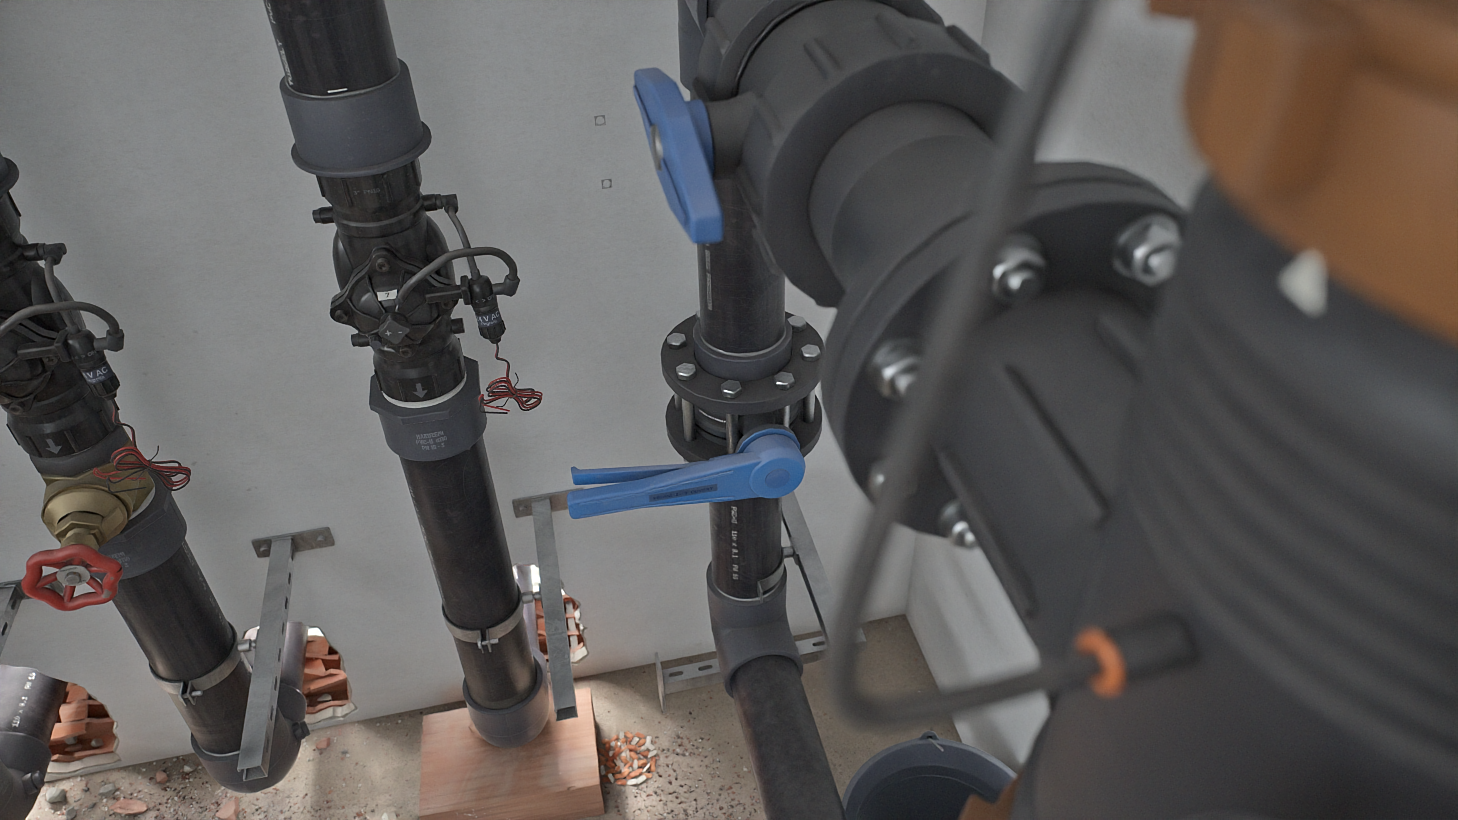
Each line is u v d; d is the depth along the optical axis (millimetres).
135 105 1234
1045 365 473
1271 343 228
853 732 1972
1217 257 252
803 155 678
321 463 1615
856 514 1960
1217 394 251
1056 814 386
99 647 1749
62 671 1765
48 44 1174
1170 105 1032
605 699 2038
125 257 1345
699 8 990
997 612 1682
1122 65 1102
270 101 1265
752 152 711
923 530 596
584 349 1591
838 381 530
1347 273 189
